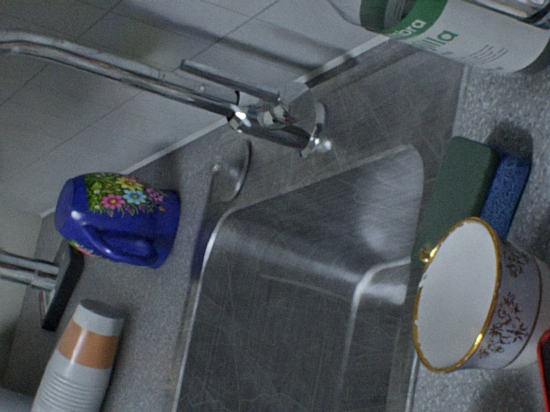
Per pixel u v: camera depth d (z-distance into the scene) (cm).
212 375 150.6
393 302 148.8
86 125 172.1
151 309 165.2
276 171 139.8
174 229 164.0
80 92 159.2
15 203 224.8
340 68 132.6
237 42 133.6
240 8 125.1
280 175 138.6
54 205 220.6
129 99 158.2
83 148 183.1
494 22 95.1
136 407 160.5
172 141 171.6
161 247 164.2
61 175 200.1
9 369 222.0
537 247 93.8
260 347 152.8
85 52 124.7
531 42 96.4
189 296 153.4
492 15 95.0
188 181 165.4
